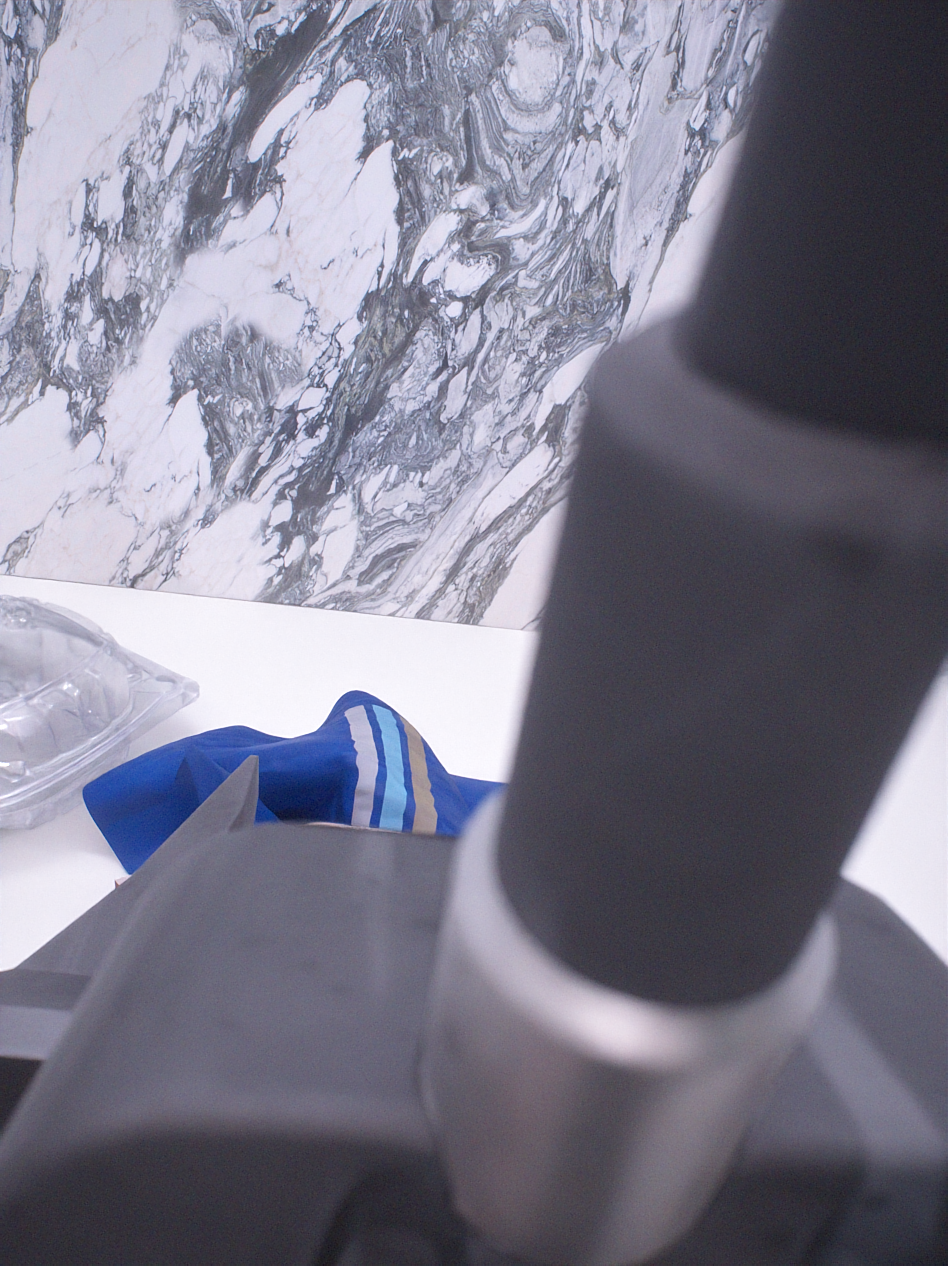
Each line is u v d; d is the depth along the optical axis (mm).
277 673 686
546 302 641
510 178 602
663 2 553
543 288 636
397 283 634
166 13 555
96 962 137
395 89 576
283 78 573
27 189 603
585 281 634
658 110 582
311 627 737
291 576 745
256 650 705
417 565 741
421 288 636
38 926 493
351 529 725
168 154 594
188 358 659
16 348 655
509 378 667
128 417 680
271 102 579
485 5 554
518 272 631
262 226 616
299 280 633
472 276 632
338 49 565
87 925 143
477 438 689
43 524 722
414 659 720
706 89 576
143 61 567
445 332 651
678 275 632
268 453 694
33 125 584
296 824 56
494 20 558
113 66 569
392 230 618
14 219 612
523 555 737
